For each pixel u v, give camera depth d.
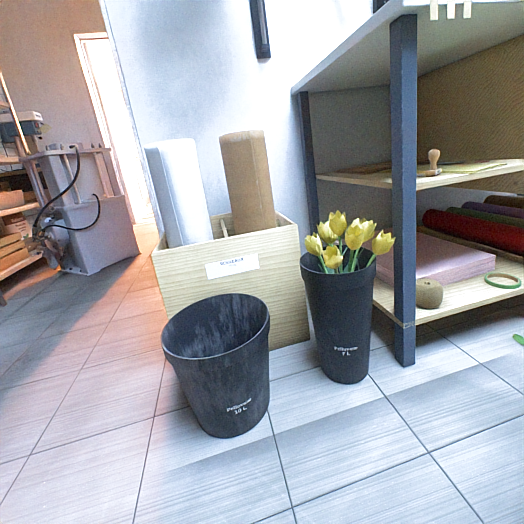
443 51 0.864
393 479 0.534
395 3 0.537
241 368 0.597
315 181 1.257
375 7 1.180
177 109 1.114
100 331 1.198
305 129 1.192
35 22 2.723
